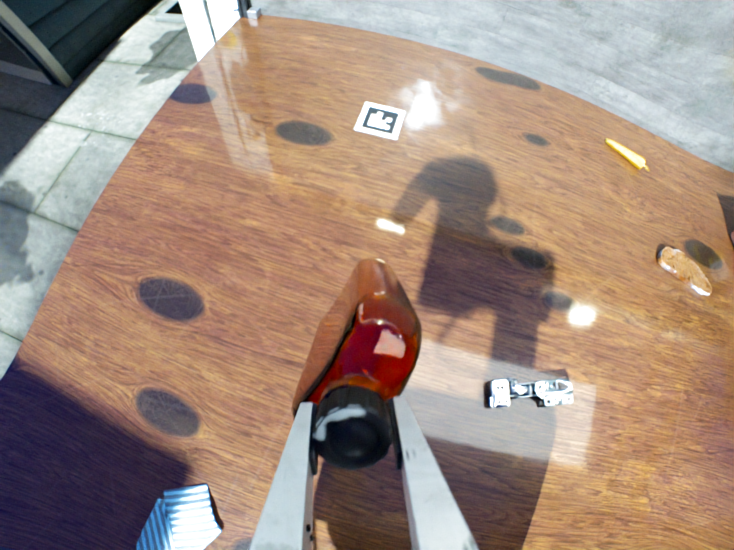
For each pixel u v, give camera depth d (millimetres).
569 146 810
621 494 528
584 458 552
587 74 817
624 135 857
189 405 544
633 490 530
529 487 532
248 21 912
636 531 503
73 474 476
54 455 482
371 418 140
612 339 637
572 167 785
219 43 867
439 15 816
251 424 543
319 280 639
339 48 875
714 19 598
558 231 715
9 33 1642
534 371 606
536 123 827
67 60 1872
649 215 760
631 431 572
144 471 495
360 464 143
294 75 824
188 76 812
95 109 1868
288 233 667
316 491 514
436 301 640
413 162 746
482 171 753
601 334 640
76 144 1761
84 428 506
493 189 738
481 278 663
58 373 533
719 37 619
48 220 1570
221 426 537
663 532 504
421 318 627
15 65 1987
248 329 598
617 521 509
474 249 683
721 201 817
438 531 105
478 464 544
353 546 485
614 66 761
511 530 504
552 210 733
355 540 489
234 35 883
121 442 507
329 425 140
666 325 657
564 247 702
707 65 666
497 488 530
